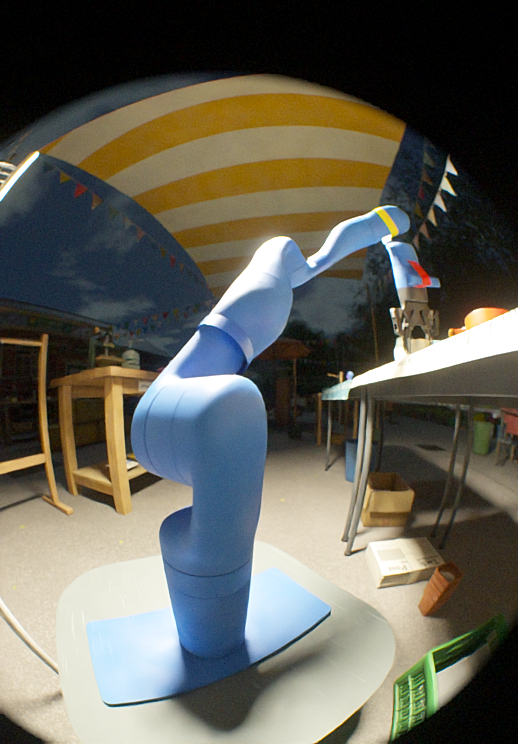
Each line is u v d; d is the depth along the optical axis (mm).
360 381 581
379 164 421
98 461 2223
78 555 732
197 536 145
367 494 928
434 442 2644
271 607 270
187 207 1406
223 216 1530
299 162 716
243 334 230
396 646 245
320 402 2809
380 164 415
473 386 147
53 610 411
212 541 147
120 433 1116
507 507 463
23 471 1667
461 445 2221
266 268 258
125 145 525
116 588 308
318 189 977
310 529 978
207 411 137
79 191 1067
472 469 1238
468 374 155
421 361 228
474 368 140
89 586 297
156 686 127
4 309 2221
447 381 211
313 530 965
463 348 123
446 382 214
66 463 1301
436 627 217
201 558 152
